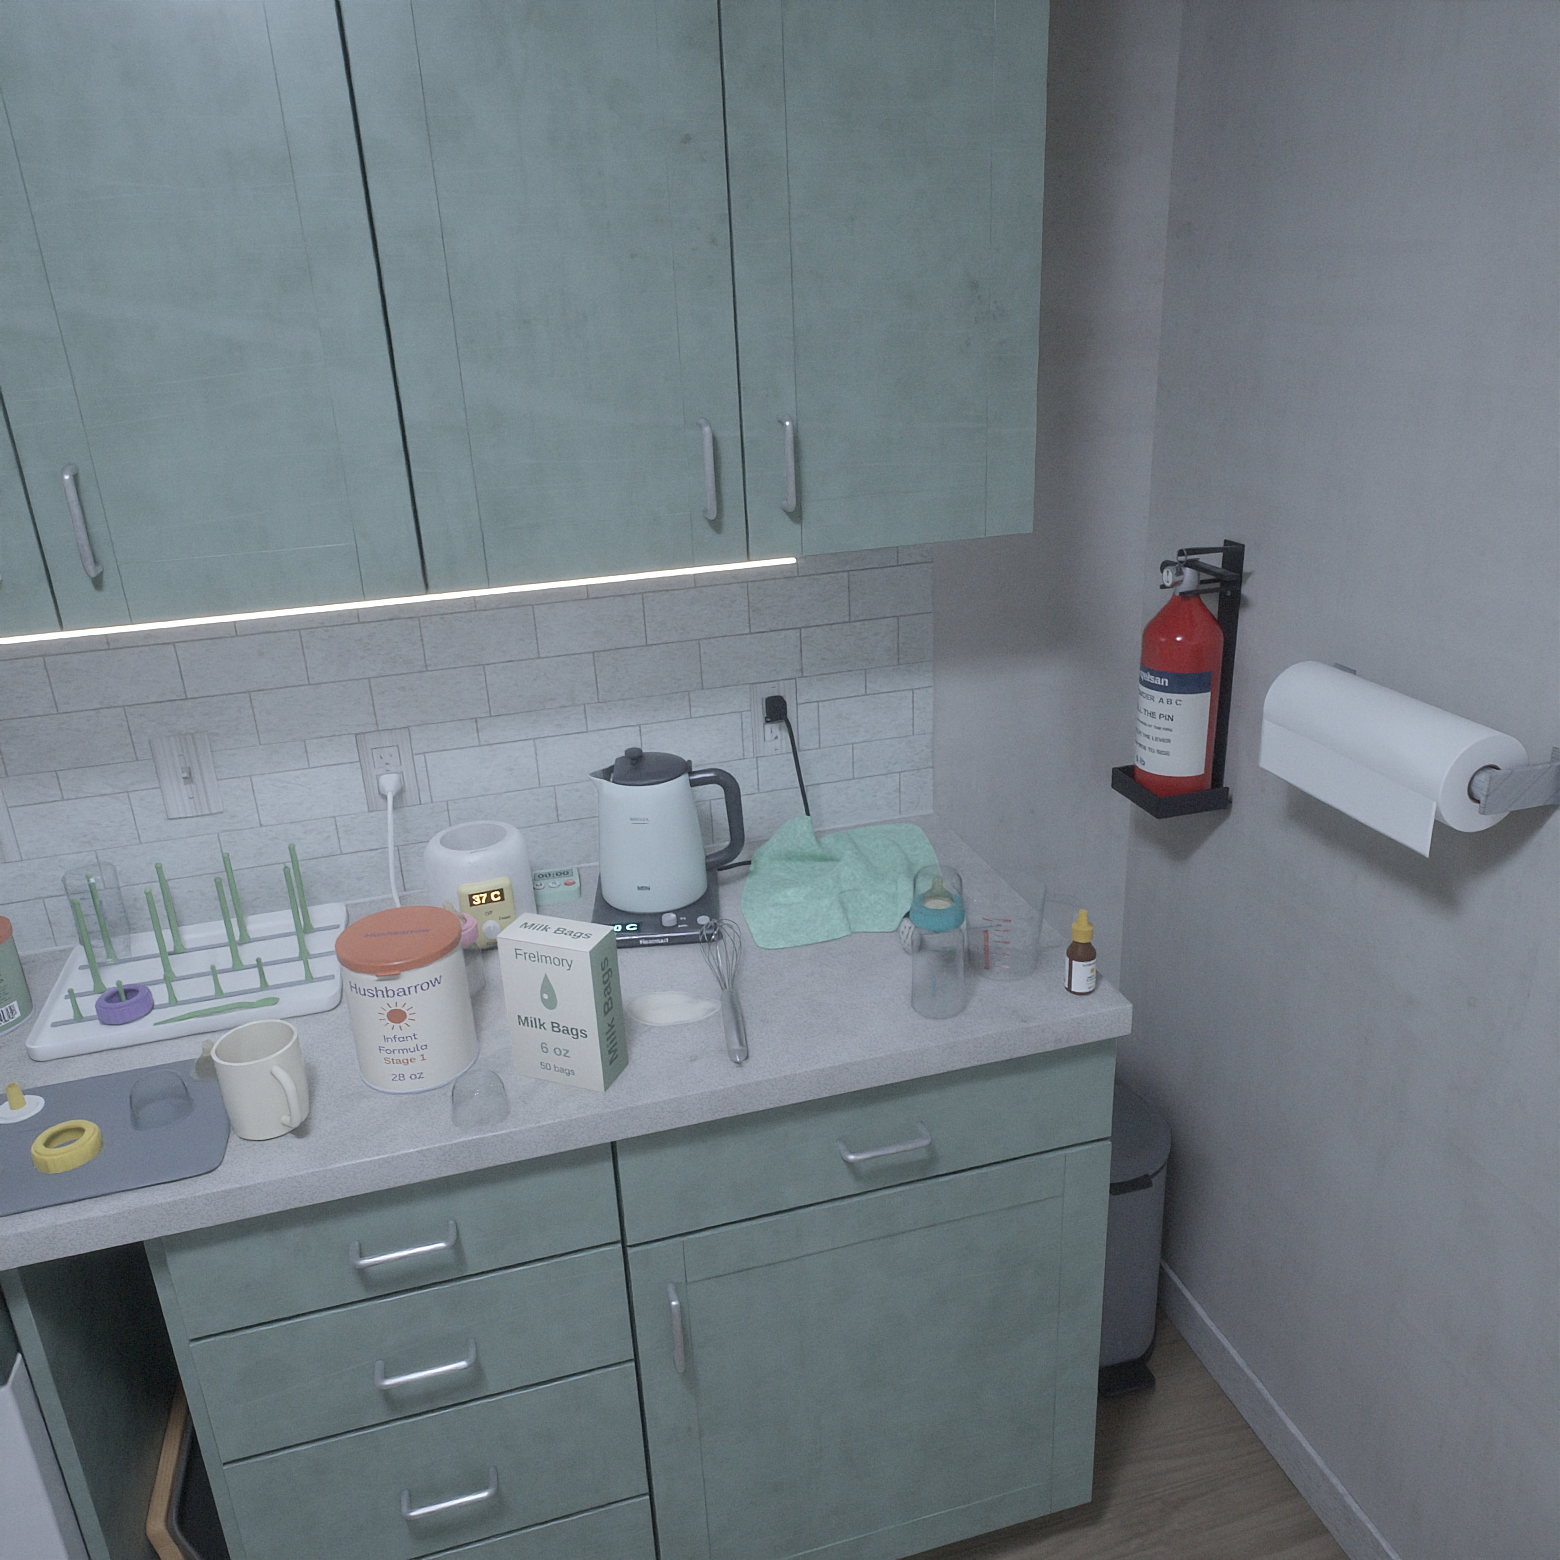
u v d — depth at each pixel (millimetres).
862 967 1540
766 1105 1348
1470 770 1238
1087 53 1650
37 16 1096
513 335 1282
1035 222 1381
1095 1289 1607
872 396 1401
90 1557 1381
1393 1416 1644
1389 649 1454
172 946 1667
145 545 1258
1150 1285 2027
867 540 1454
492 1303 1369
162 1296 1282
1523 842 1308
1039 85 1334
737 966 1517
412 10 1165
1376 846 1521
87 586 1255
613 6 1207
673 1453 1510
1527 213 1203
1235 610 1719
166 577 1271
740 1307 1464
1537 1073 1334
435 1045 1332
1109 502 1878
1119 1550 1789
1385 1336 1636
